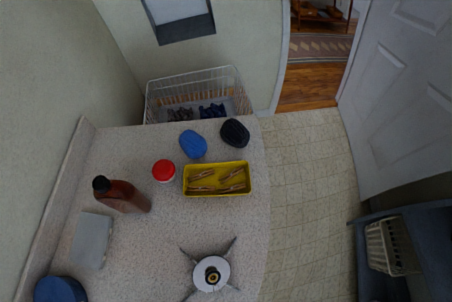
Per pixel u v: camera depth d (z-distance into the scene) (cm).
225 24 71.4
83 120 65.7
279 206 67.6
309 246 32.8
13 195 42.5
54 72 59.6
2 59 43.2
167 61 105.5
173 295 25.5
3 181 40.8
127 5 83.4
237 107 84.4
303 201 55.1
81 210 52.6
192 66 101.6
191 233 32.9
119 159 57.2
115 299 30.6
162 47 98.4
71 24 69.5
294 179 68.1
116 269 36.0
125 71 112.4
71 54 68.1
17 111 46.6
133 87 121.5
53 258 45.9
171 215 38.2
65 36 65.7
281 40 59.1
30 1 51.3
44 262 42.9
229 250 23.8
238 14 63.4
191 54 95.0
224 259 23.1
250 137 36.9
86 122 67.1
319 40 79.6
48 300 31.9
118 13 88.9
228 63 89.1
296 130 81.7
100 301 31.6
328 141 53.8
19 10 47.7
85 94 73.7
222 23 71.8
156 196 43.4
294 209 57.9
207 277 20.4
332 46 60.9
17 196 43.5
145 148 54.4
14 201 42.5
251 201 28.7
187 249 31.1
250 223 26.1
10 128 44.3
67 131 62.8
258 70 82.3
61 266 43.0
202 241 30.4
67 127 63.0
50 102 57.2
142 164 51.6
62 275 40.9
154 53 103.9
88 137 67.3
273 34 59.9
